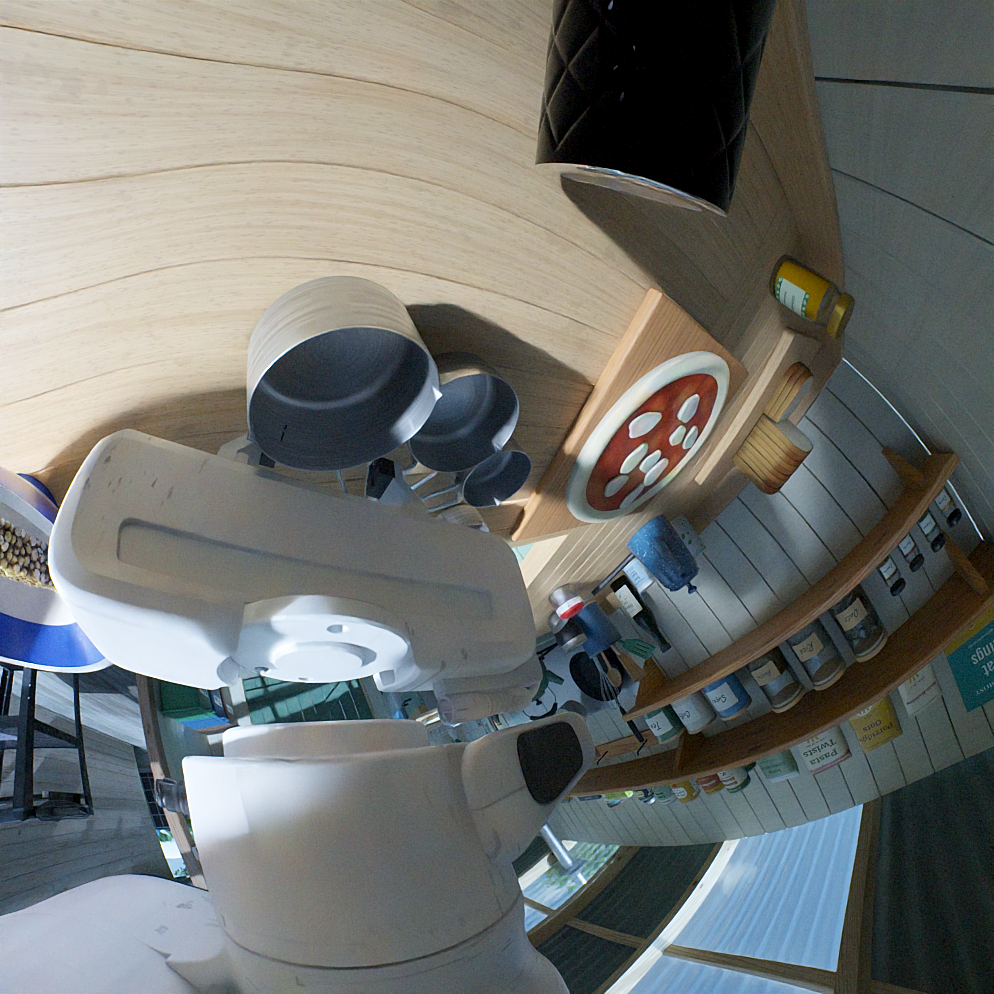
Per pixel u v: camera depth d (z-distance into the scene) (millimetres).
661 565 643
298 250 96
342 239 102
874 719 335
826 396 512
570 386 249
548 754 88
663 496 594
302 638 81
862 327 260
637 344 224
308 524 105
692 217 155
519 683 137
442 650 109
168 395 103
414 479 245
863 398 429
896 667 299
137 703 1473
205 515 78
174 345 90
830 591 458
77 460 77
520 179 110
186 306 82
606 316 207
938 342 98
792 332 329
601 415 275
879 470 427
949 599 223
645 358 242
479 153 92
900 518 325
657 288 203
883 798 290
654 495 514
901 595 382
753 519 727
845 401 473
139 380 86
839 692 448
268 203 71
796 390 407
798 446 447
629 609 935
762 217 163
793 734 481
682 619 930
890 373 278
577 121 57
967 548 207
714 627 841
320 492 117
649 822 1032
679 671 945
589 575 753
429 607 121
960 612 172
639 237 161
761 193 137
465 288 151
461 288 150
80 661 82
